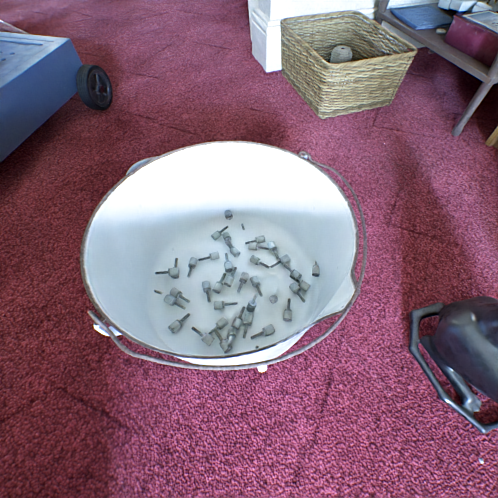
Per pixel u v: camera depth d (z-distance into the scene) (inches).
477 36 29.75
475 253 24.27
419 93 39.49
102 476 15.47
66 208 26.40
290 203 21.90
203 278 22.24
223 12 56.28
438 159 31.36
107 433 16.58
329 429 16.87
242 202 23.75
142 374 18.41
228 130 33.80
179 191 21.25
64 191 27.64
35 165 29.71
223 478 15.50
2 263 22.95
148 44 47.18
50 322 20.26
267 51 39.61
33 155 30.62
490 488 15.45
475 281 22.72
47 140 32.14
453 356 16.91
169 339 19.00
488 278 22.90
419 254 24.12
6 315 20.50
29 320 20.32
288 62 38.04
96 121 34.40
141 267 20.12
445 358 17.51
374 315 20.96
